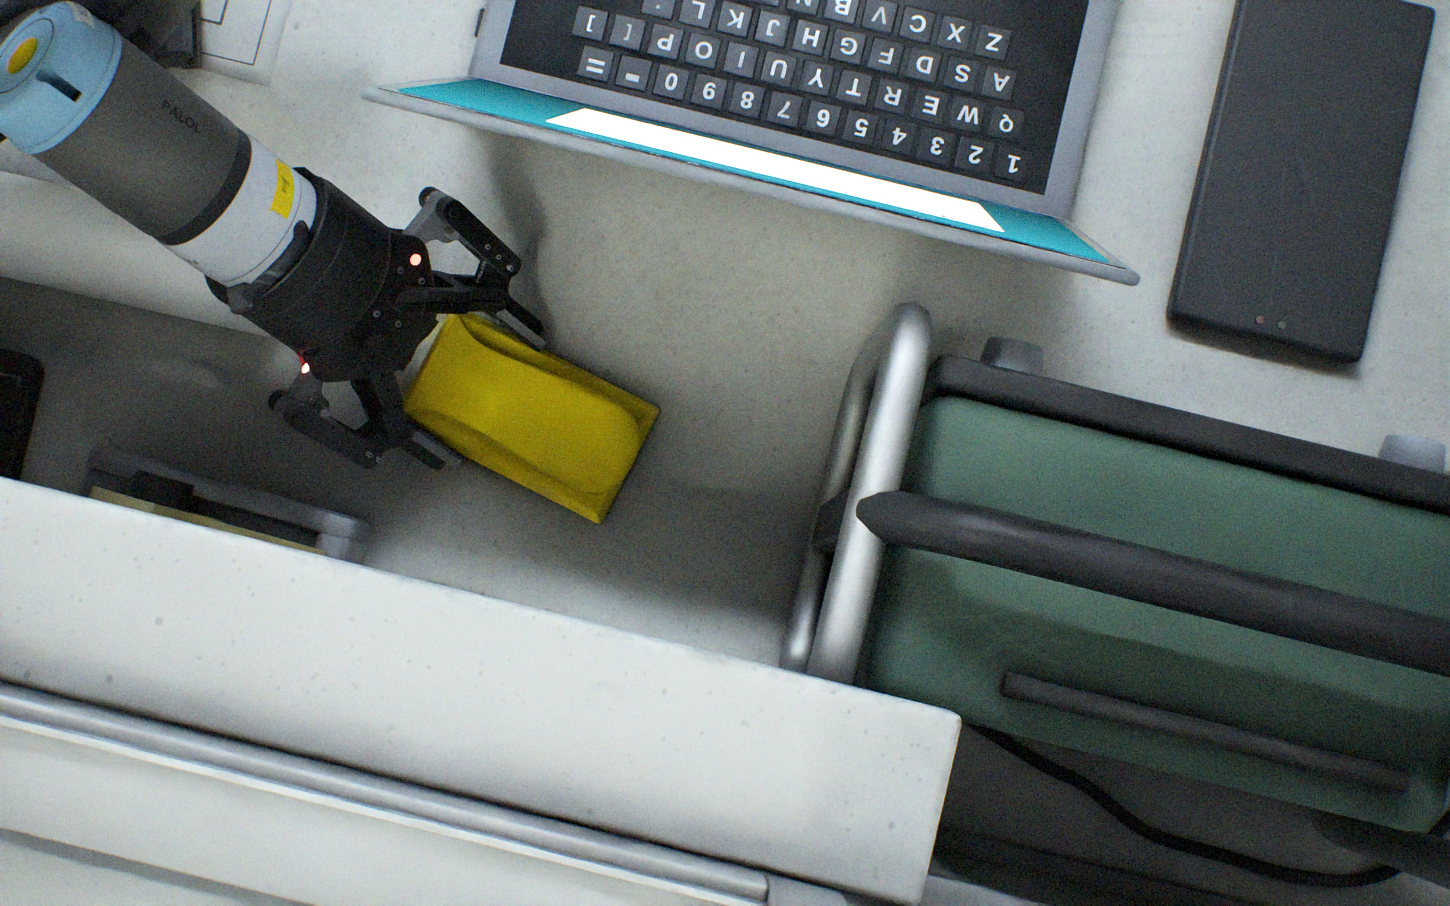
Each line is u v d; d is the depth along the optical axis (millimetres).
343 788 654
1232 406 956
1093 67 955
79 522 692
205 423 953
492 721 686
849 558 726
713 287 960
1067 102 954
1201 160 960
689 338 958
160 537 691
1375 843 824
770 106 951
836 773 685
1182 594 694
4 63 740
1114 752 747
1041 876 939
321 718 686
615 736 686
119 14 783
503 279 912
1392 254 964
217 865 651
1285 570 749
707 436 954
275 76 969
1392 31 958
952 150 951
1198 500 752
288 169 811
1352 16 958
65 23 724
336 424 880
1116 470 752
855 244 963
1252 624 698
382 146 966
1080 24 957
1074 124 953
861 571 724
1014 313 960
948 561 749
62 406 953
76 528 691
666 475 952
